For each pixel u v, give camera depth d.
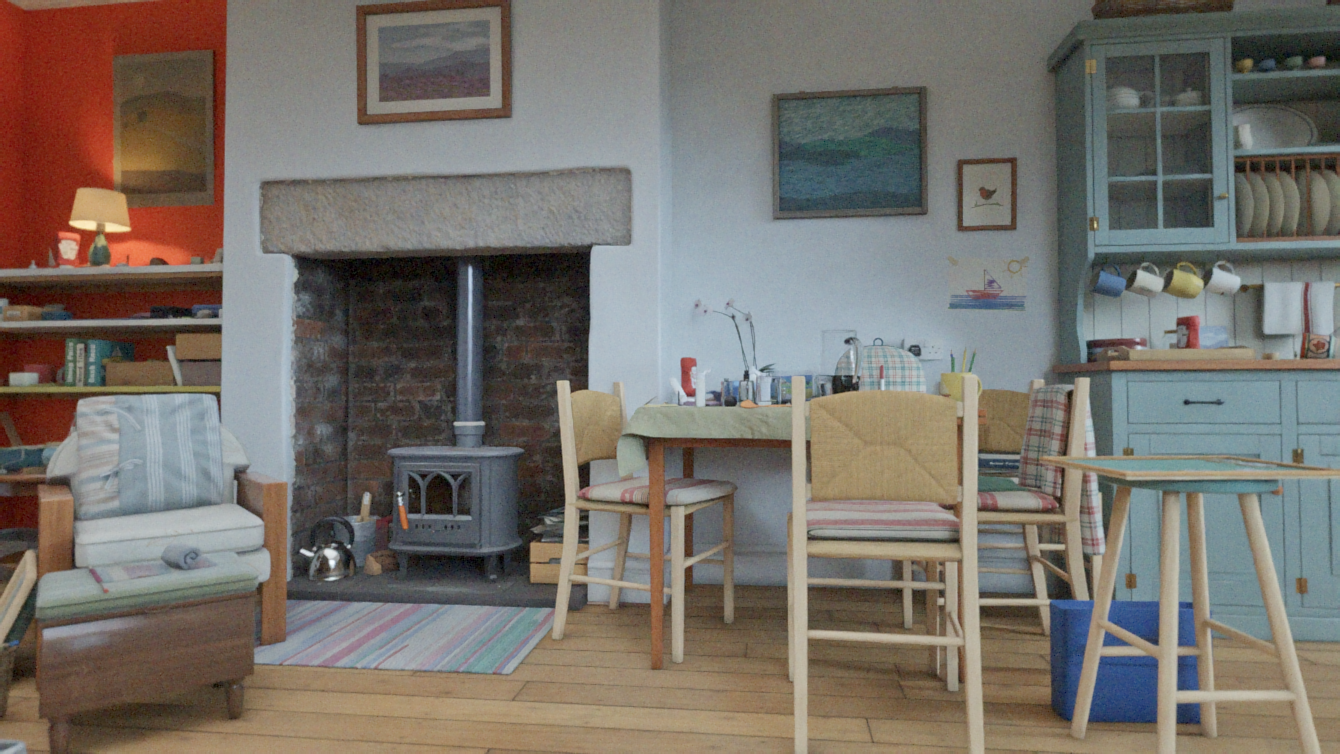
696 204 3.162
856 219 3.079
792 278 3.104
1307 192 2.641
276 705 1.912
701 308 3.035
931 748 1.674
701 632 2.477
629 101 2.856
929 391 3.024
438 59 2.942
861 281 3.069
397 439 3.414
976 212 3.013
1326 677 2.077
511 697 1.957
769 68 3.141
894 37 3.081
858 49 3.097
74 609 1.622
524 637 2.408
